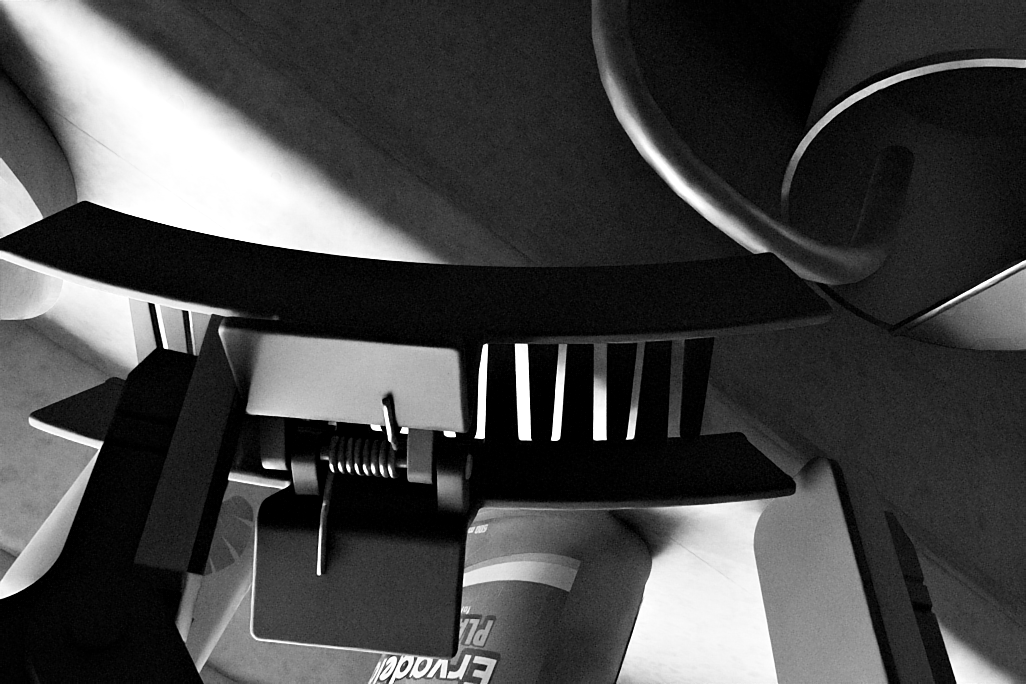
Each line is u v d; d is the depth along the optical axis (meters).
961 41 0.256
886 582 0.130
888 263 0.339
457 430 0.116
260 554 0.126
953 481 0.402
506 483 0.141
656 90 0.398
